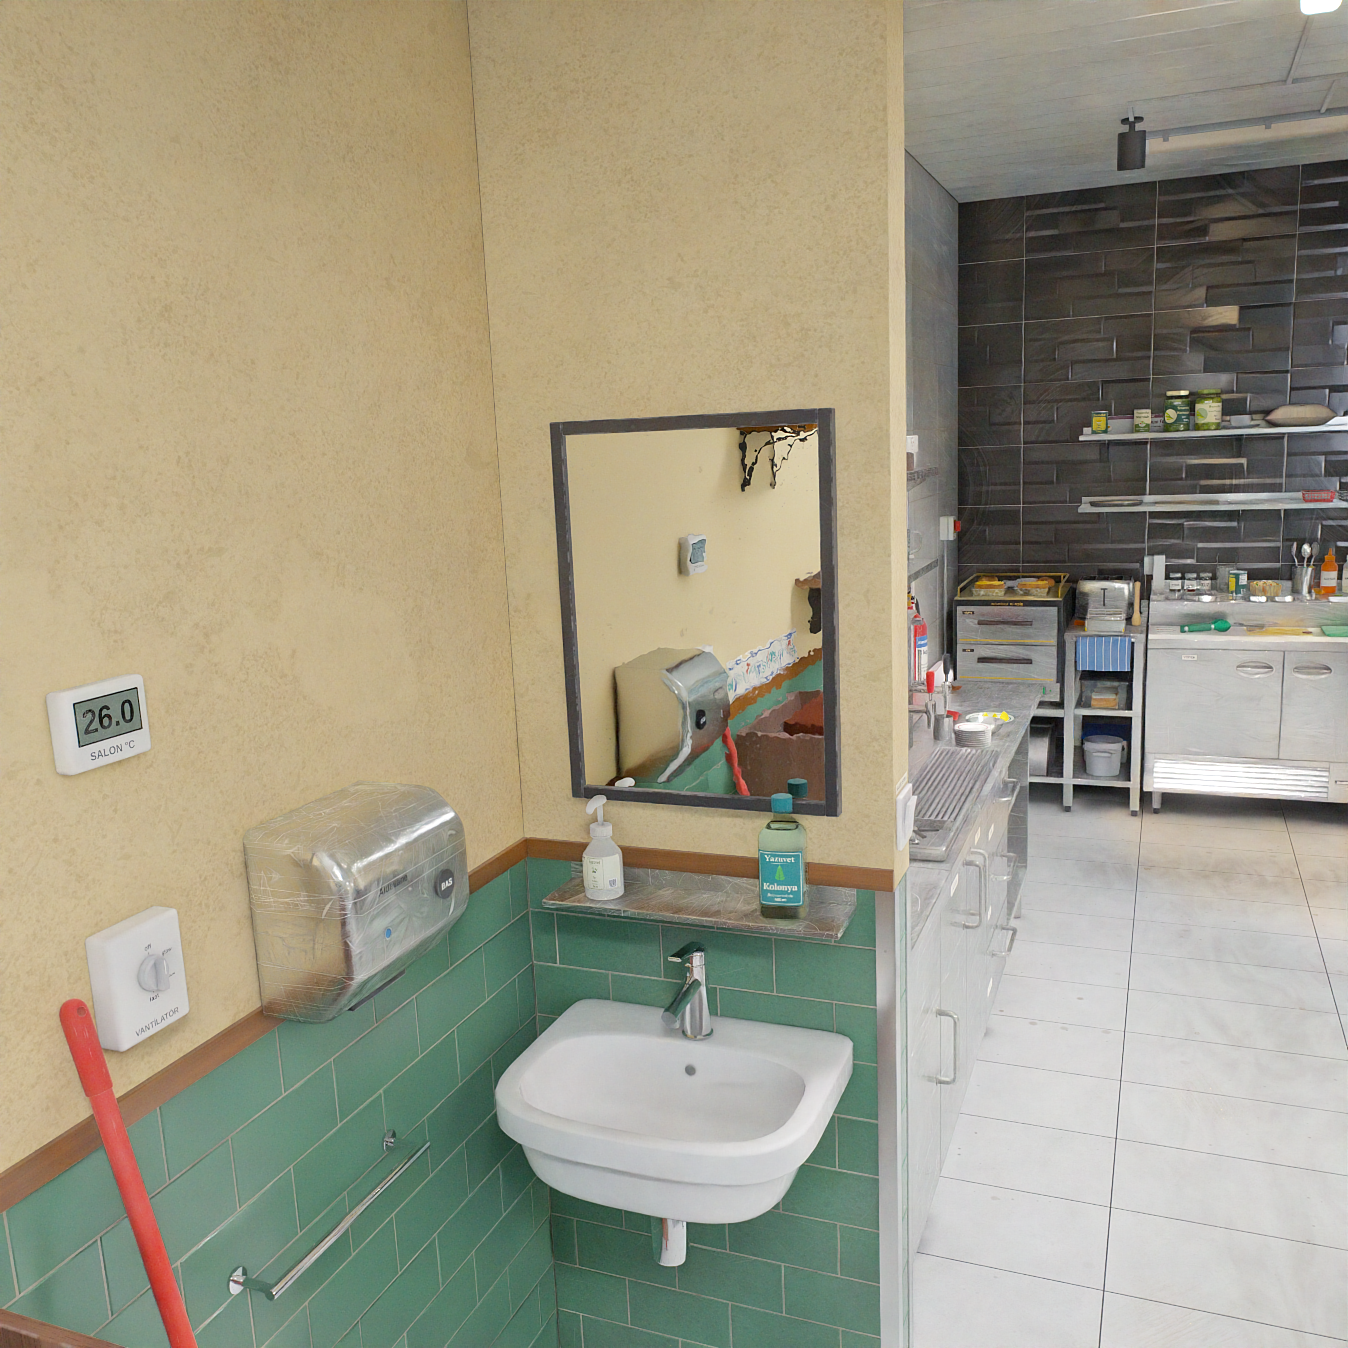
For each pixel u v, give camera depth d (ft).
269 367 4.955
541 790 6.958
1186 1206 9.400
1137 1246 8.971
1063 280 19.692
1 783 3.871
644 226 6.100
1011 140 15.850
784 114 5.743
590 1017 6.838
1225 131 15.336
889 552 5.955
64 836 4.100
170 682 4.516
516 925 7.008
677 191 6.004
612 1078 6.661
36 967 4.014
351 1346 5.674
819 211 5.769
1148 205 19.042
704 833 6.624
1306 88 13.957
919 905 7.989
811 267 5.832
